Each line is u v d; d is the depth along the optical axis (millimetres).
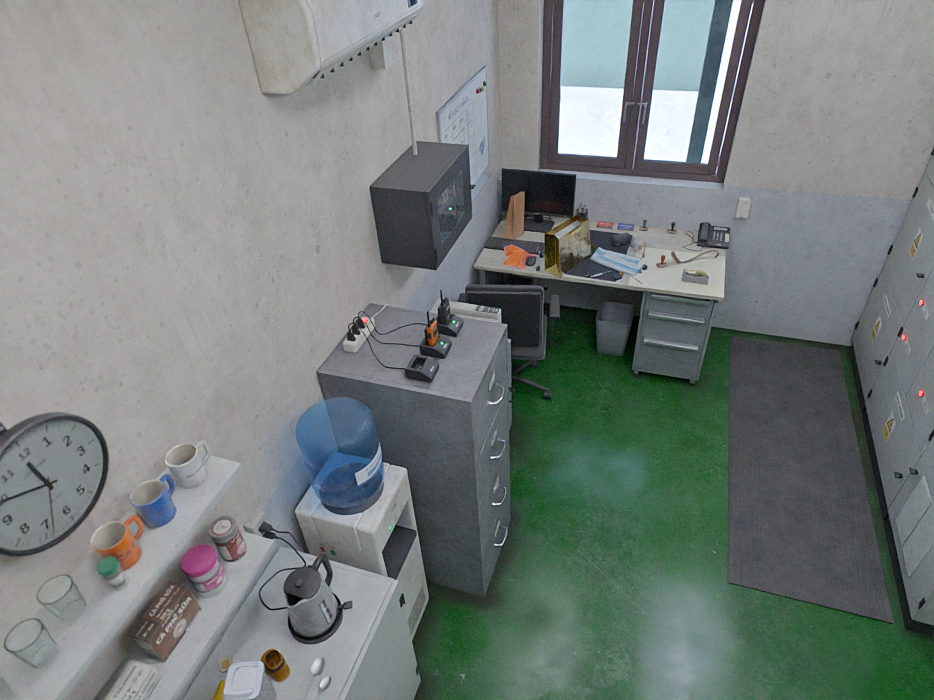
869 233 3802
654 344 3915
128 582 1428
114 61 1343
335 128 2213
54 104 1234
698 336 3815
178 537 1514
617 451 3685
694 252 3934
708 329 3764
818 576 3009
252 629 2078
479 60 3527
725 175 3944
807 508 3305
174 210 1567
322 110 2117
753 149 3716
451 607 2994
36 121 1206
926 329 3081
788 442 3658
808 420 3783
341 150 2275
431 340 2345
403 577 2581
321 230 2234
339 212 2333
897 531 3014
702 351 3876
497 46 3792
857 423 3753
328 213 2261
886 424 3365
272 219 1952
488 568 2989
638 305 4639
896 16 3130
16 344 1240
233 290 1831
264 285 1969
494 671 2755
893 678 2651
